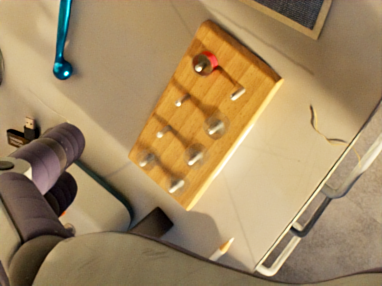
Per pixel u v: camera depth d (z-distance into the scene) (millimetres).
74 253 127
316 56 447
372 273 98
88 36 584
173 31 521
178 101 510
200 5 492
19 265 135
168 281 113
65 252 129
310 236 1607
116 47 568
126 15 545
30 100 679
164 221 616
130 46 557
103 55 583
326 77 449
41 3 604
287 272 1710
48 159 198
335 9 420
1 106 716
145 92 570
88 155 658
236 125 505
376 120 1347
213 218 584
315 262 1632
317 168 488
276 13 450
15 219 151
